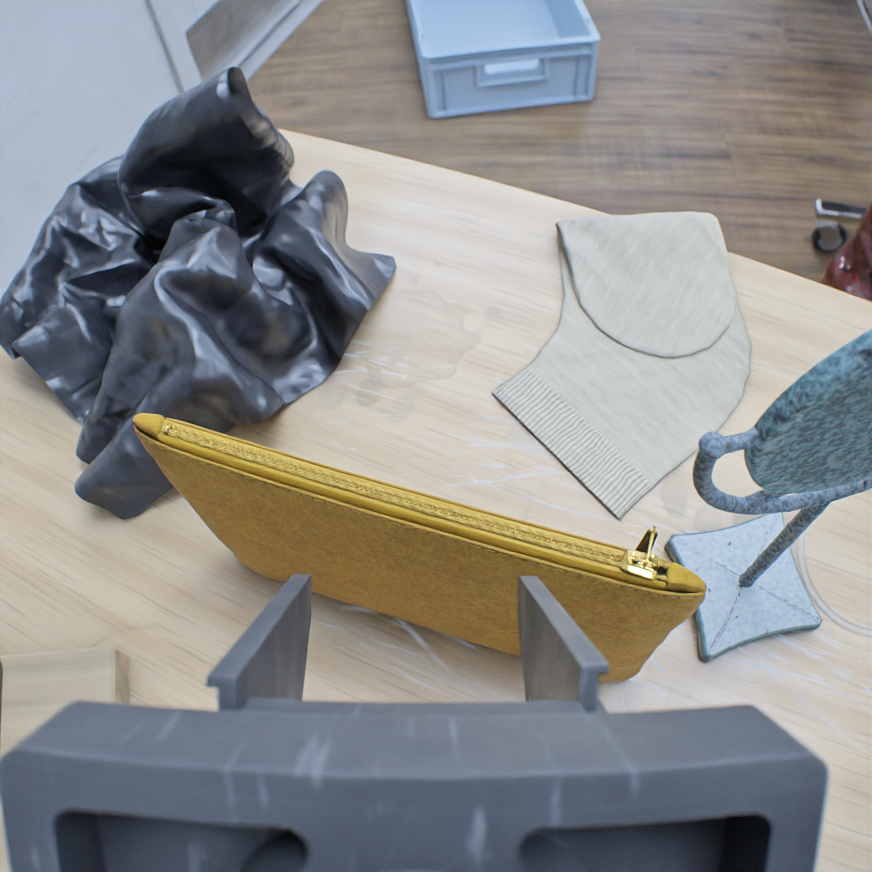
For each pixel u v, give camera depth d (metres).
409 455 0.351
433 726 0.094
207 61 1.761
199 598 0.325
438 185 0.432
